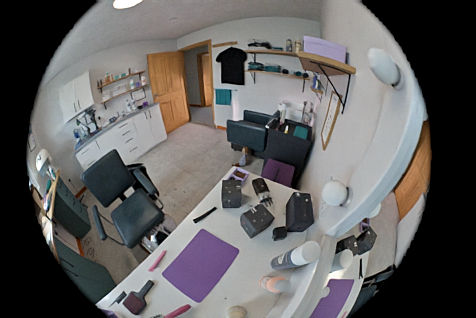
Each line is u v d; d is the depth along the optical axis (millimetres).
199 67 3638
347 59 267
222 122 2737
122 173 846
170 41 1967
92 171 597
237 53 1718
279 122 1259
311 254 154
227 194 450
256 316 139
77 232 536
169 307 148
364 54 121
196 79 3987
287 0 498
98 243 703
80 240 543
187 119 3353
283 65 1526
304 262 152
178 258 320
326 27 481
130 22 580
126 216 744
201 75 3875
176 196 1505
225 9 935
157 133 2348
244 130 1785
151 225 743
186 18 1082
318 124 997
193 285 243
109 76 1197
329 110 611
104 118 1531
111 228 963
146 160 2100
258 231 361
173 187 1622
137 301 114
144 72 1898
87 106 999
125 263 671
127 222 704
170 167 1948
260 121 2169
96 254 556
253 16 1141
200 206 509
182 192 1561
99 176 655
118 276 489
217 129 2973
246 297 211
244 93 2179
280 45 1340
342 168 305
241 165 1920
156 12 639
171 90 2552
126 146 1809
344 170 286
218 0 677
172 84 2508
